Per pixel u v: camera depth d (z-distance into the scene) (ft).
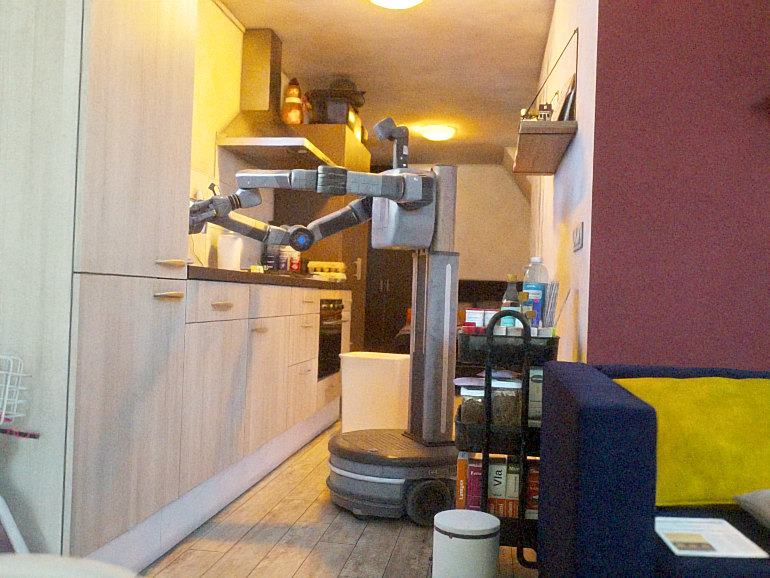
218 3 12.976
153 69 6.615
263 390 10.165
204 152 12.716
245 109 14.356
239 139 13.128
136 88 6.317
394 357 14.346
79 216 5.563
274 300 10.533
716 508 4.750
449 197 9.547
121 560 6.708
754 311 6.681
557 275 10.320
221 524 8.649
